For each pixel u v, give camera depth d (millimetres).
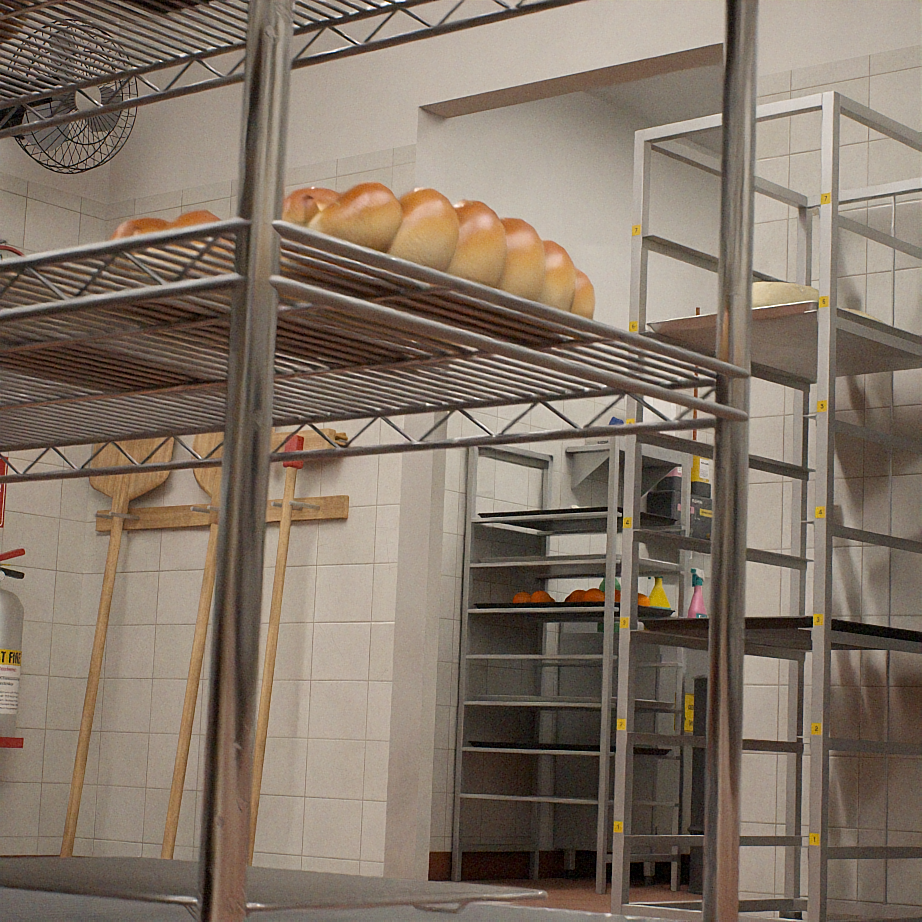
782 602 4699
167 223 1368
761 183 4567
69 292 1309
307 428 5684
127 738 5960
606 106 8392
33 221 6102
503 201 7837
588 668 7844
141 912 1348
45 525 6074
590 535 8145
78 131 6254
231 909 1068
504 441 1619
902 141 4188
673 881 7322
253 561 1093
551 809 7855
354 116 5730
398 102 5635
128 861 1610
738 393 1476
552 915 1485
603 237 8325
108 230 6306
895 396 4592
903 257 4626
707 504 8549
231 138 6024
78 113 1992
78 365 1556
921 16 4678
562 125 8154
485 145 7771
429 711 7385
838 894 4518
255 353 1106
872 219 4687
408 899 1318
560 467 8019
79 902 1419
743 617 1460
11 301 1340
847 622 3948
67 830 5789
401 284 1265
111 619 6068
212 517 5752
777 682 4680
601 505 8212
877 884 4465
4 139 6037
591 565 7392
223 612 1089
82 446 6197
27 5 1801
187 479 5949
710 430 8852
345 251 1161
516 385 1571
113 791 5967
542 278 1348
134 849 5883
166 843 5543
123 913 1336
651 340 1389
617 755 4098
